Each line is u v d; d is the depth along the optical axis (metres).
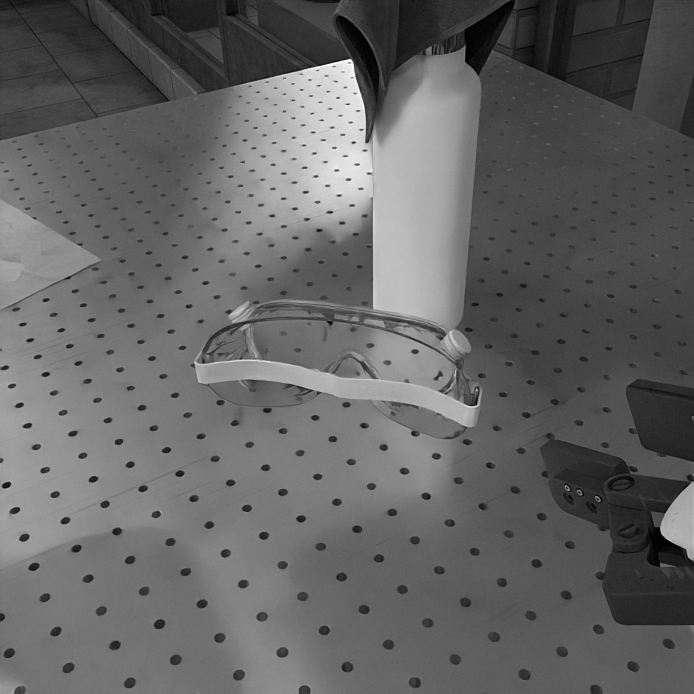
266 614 0.452
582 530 0.488
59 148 0.936
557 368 0.606
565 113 0.965
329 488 0.521
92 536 0.497
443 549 0.481
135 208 0.819
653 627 0.436
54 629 0.450
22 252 0.759
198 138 0.945
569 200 0.801
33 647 0.440
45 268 0.736
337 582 0.465
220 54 3.296
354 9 0.440
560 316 0.654
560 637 0.434
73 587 0.469
